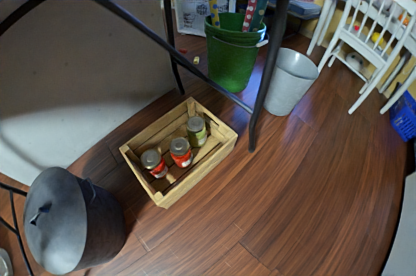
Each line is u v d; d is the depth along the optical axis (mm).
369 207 470
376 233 383
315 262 402
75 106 519
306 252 434
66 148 587
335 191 551
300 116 777
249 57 671
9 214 440
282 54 681
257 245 477
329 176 592
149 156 522
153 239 499
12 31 168
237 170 638
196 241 497
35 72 313
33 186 329
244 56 656
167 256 466
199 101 839
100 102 606
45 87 373
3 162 315
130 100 729
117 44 497
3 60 189
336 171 601
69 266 230
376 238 368
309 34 1344
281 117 774
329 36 1172
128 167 653
